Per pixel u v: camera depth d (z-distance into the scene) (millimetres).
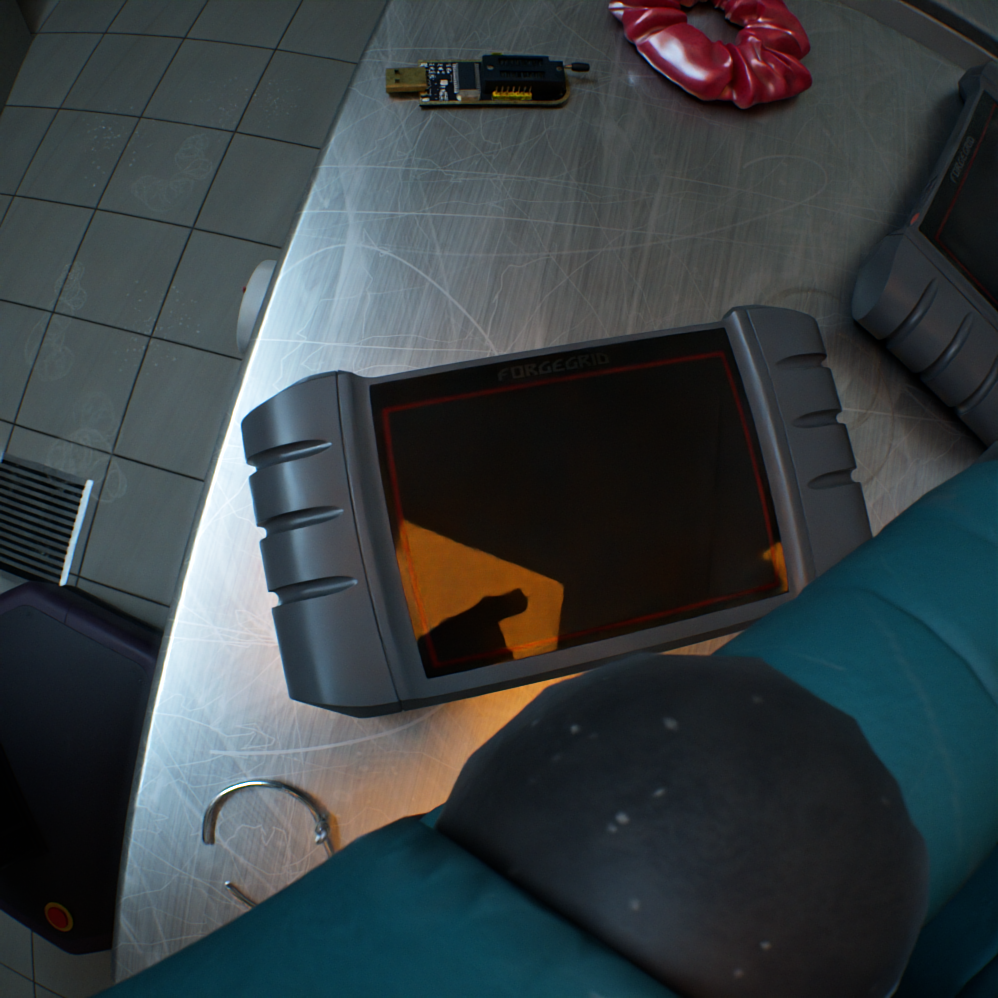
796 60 362
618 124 366
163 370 1282
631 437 302
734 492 304
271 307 331
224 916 288
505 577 288
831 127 383
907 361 346
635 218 358
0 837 800
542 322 344
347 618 278
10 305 1263
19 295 1268
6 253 1276
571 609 289
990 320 332
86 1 1380
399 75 348
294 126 1380
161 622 1219
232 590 311
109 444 1252
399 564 285
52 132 1323
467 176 351
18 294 1268
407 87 348
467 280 343
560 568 291
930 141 393
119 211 1315
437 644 282
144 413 1267
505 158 355
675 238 359
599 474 298
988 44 439
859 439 355
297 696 278
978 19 428
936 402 364
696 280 357
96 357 1271
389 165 348
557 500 295
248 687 306
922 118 396
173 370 1285
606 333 347
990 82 365
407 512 288
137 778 294
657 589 294
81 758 934
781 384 312
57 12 1368
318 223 339
